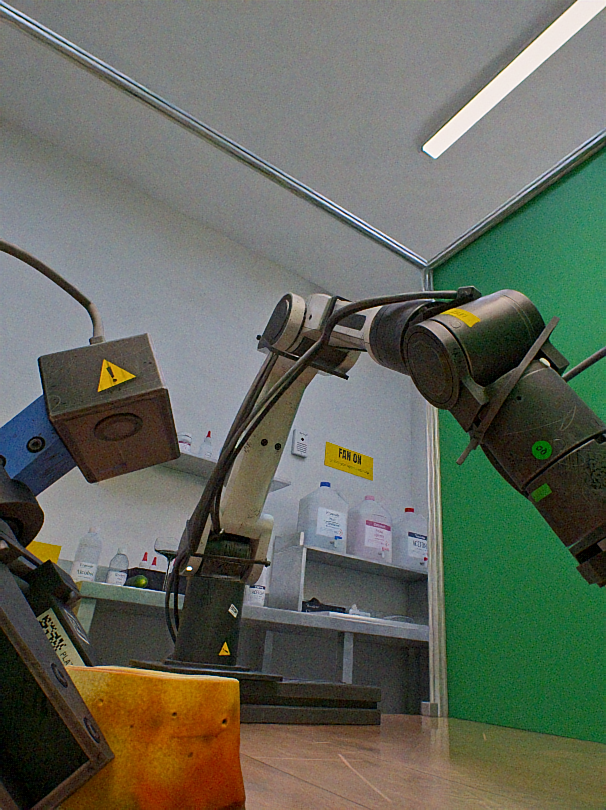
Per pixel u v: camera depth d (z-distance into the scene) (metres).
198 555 0.549
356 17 1.571
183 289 2.217
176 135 1.995
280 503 2.145
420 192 2.142
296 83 1.773
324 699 0.560
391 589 2.341
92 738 0.136
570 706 0.628
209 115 1.908
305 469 2.281
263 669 1.804
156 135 2.002
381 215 2.271
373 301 0.372
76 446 0.211
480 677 0.745
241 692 0.511
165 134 1.995
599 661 0.617
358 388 2.657
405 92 1.769
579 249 0.839
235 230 2.426
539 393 0.273
